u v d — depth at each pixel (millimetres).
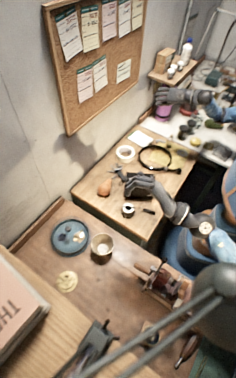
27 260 934
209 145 1420
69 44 663
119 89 1061
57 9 572
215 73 1863
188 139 1446
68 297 856
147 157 1302
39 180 889
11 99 602
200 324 302
